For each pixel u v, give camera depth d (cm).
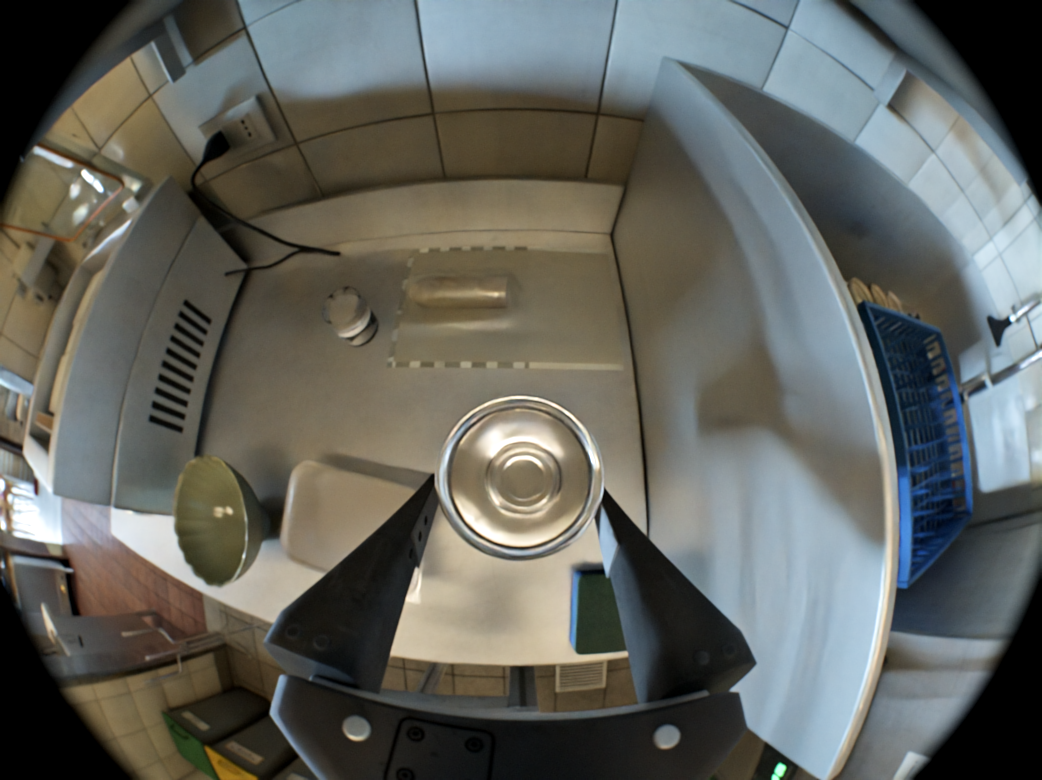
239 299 45.4
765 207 15.2
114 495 17.8
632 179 37.7
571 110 30.9
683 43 19.7
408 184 39.6
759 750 30.8
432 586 32.8
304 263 47.5
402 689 93.2
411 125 31.8
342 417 39.0
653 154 30.0
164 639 68.3
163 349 28.5
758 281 17.3
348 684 5.4
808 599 10.9
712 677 5.3
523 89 28.2
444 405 39.8
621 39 20.9
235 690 74.2
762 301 17.1
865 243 38.0
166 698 35.5
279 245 46.1
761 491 17.1
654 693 5.9
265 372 40.9
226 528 30.1
